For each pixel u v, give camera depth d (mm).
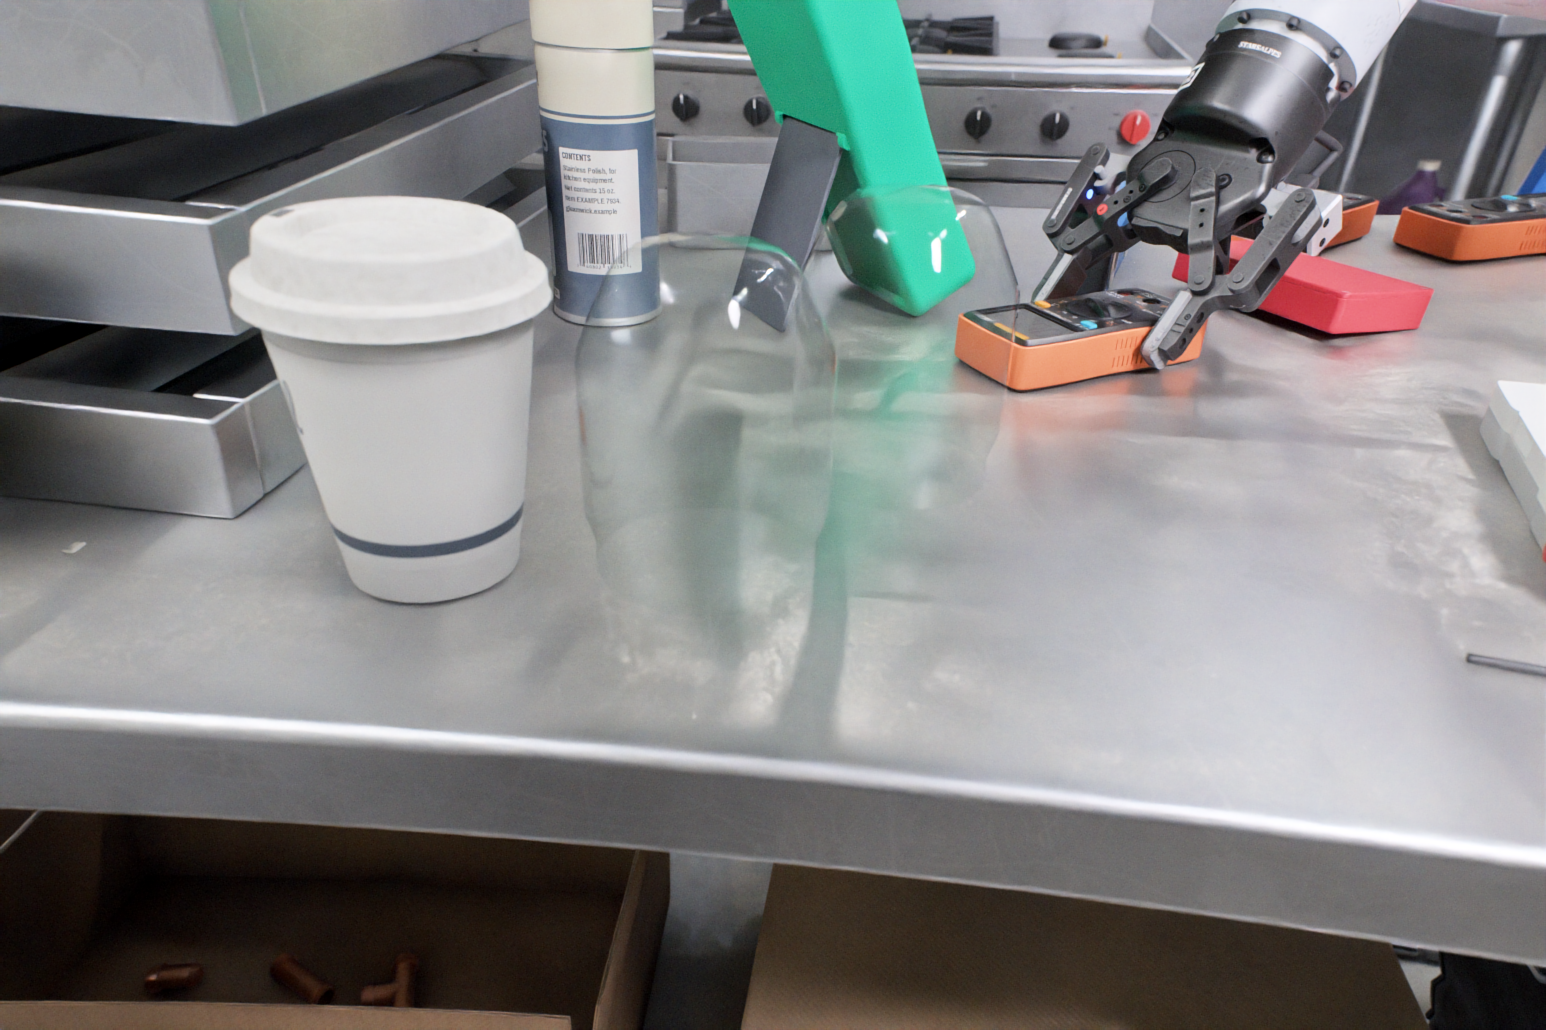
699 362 645
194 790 369
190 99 418
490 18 703
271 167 815
